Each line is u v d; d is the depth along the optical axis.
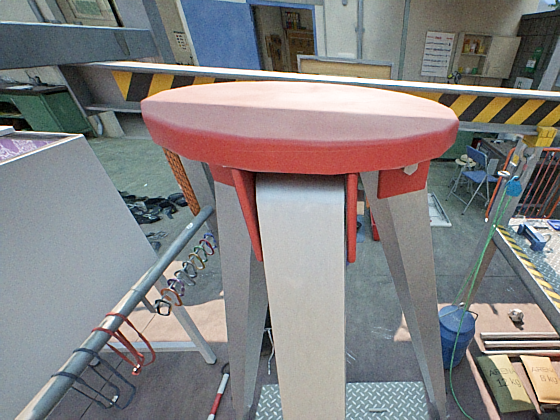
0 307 0.720
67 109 4.850
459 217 3.790
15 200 0.752
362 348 2.077
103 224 1.020
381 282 2.661
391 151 0.137
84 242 0.947
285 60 7.759
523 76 4.509
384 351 2.069
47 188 0.831
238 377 0.724
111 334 0.880
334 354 0.194
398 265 0.369
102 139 5.328
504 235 1.615
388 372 1.939
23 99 4.415
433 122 0.167
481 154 3.409
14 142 0.945
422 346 0.576
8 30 0.604
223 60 4.596
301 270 0.168
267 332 1.790
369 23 4.497
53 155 0.847
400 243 0.319
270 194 0.151
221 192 0.276
